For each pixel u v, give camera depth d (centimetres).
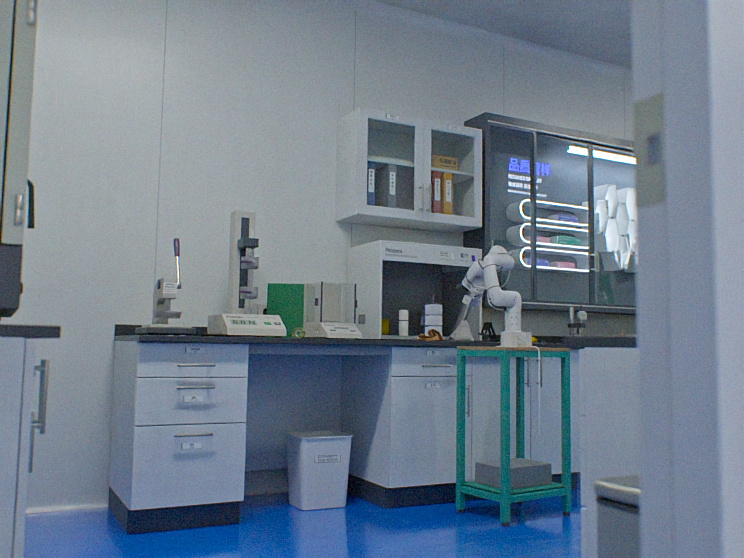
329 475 367.5
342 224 438.6
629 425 154.7
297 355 409.1
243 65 416.9
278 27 428.8
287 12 432.2
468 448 387.7
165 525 318.8
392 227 454.5
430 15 472.1
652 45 74.3
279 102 425.5
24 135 147.9
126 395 330.9
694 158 66.9
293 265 422.0
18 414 141.9
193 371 323.4
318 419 412.1
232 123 411.3
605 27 485.4
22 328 143.3
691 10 68.1
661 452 70.4
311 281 426.4
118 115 382.6
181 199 394.7
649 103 74.1
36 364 355.8
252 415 394.5
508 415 340.2
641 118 74.9
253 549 291.8
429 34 478.5
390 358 371.4
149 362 315.0
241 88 415.3
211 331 365.6
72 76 373.5
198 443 321.9
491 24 483.8
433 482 376.2
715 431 63.3
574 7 457.8
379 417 377.7
